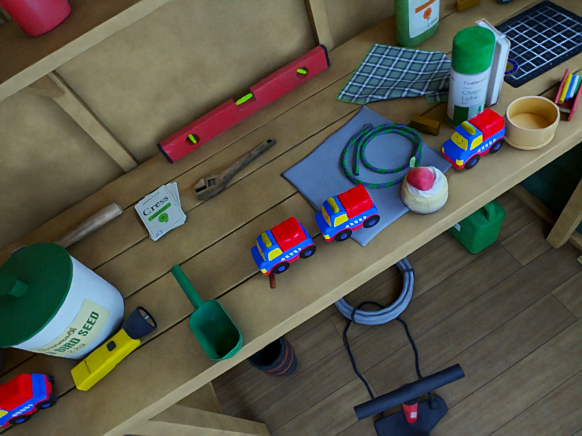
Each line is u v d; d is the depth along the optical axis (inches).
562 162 50.08
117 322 27.91
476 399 48.64
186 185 33.67
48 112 30.87
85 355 27.02
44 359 28.41
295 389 55.09
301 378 55.65
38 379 25.68
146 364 26.06
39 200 35.89
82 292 24.67
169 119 36.53
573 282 52.48
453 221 28.55
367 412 28.86
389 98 32.60
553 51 30.46
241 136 35.00
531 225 58.06
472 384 49.61
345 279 25.43
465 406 48.58
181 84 34.66
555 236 53.80
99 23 20.38
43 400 25.24
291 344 58.56
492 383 49.06
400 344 54.47
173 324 27.14
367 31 37.97
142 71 32.21
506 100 29.33
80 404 25.82
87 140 34.10
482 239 54.16
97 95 31.81
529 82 29.63
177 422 31.88
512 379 48.68
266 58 36.86
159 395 24.72
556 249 55.31
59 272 24.00
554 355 48.75
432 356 52.58
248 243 28.88
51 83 27.61
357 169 29.22
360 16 38.45
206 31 32.40
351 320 57.67
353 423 50.96
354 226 25.94
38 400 25.02
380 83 33.68
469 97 26.39
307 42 37.73
